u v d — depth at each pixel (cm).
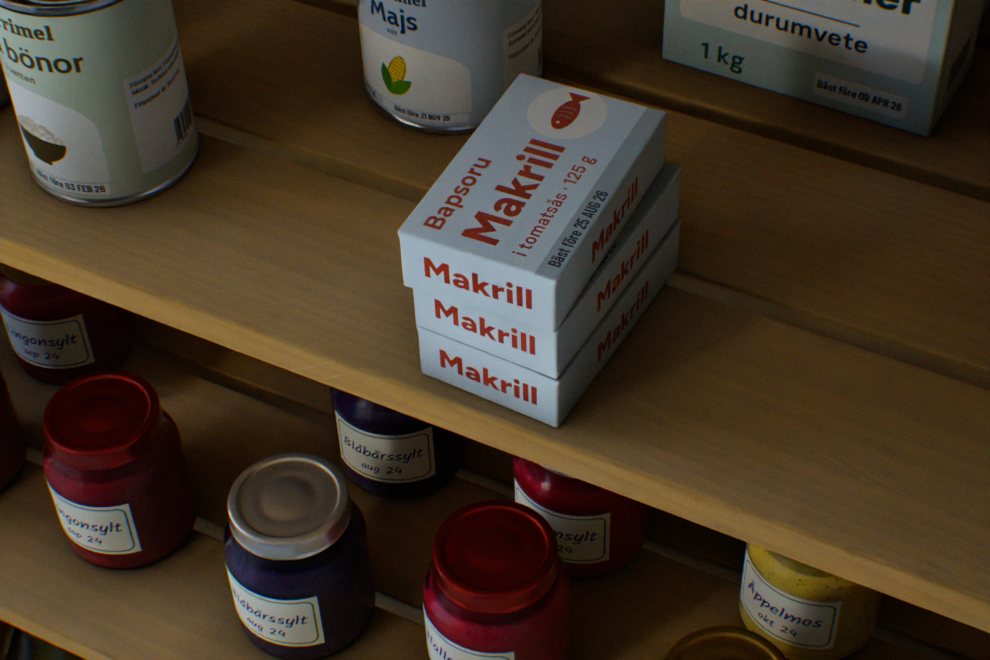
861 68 78.6
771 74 81.3
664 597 102.8
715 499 64.8
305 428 112.9
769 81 81.6
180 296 73.1
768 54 80.6
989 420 67.1
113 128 74.3
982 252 73.8
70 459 98.7
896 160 78.3
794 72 80.5
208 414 113.9
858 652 99.7
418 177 78.2
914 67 77.1
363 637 101.3
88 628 102.2
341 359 70.3
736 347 70.2
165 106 75.4
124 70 72.6
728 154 78.8
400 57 77.8
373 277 73.6
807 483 65.2
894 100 78.8
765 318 71.4
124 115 74.1
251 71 84.1
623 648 100.3
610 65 83.7
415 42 76.8
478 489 108.9
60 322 111.3
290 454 97.3
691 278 73.5
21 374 116.9
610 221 64.9
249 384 116.0
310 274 73.9
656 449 66.5
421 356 68.8
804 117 80.6
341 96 82.5
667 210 69.9
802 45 79.3
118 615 102.8
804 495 64.7
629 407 68.1
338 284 73.4
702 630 88.4
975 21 79.5
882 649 99.8
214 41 85.9
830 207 76.1
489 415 68.0
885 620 101.2
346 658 100.3
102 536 102.1
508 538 92.9
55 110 73.5
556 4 87.4
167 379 116.2
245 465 110.8
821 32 78.3
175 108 76.2
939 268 73.2
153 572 104.9
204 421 113.5
